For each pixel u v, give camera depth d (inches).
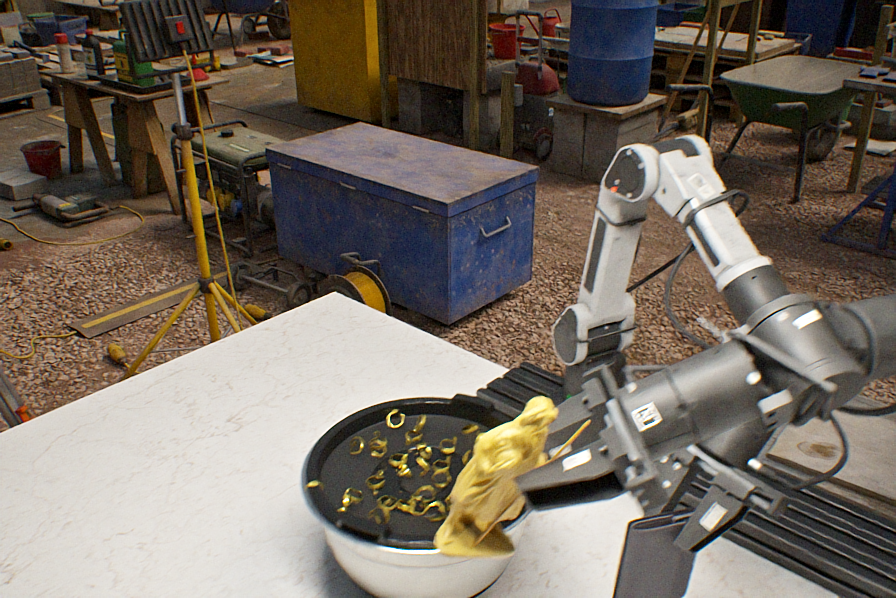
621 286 43.94
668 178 36.68
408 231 131.35
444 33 214.66
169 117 254.84
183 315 142.08
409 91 235.40
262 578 39.89
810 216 180.11
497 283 139.39
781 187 196.85
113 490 45.61
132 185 198.96
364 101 240.97
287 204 149.81
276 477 46.42
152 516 43.76
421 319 137.31
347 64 240.43
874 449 74.50
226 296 119.56
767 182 199.60
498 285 139.78
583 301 44.64
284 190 148.97
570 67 196.83
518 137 219.14
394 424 41.80
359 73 238.47
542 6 451.84
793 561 39.71
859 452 74.18
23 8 383.27
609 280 43.23
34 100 260.49
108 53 274.33
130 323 140.36
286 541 42.04
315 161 141.13
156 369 56.54
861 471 71.79
